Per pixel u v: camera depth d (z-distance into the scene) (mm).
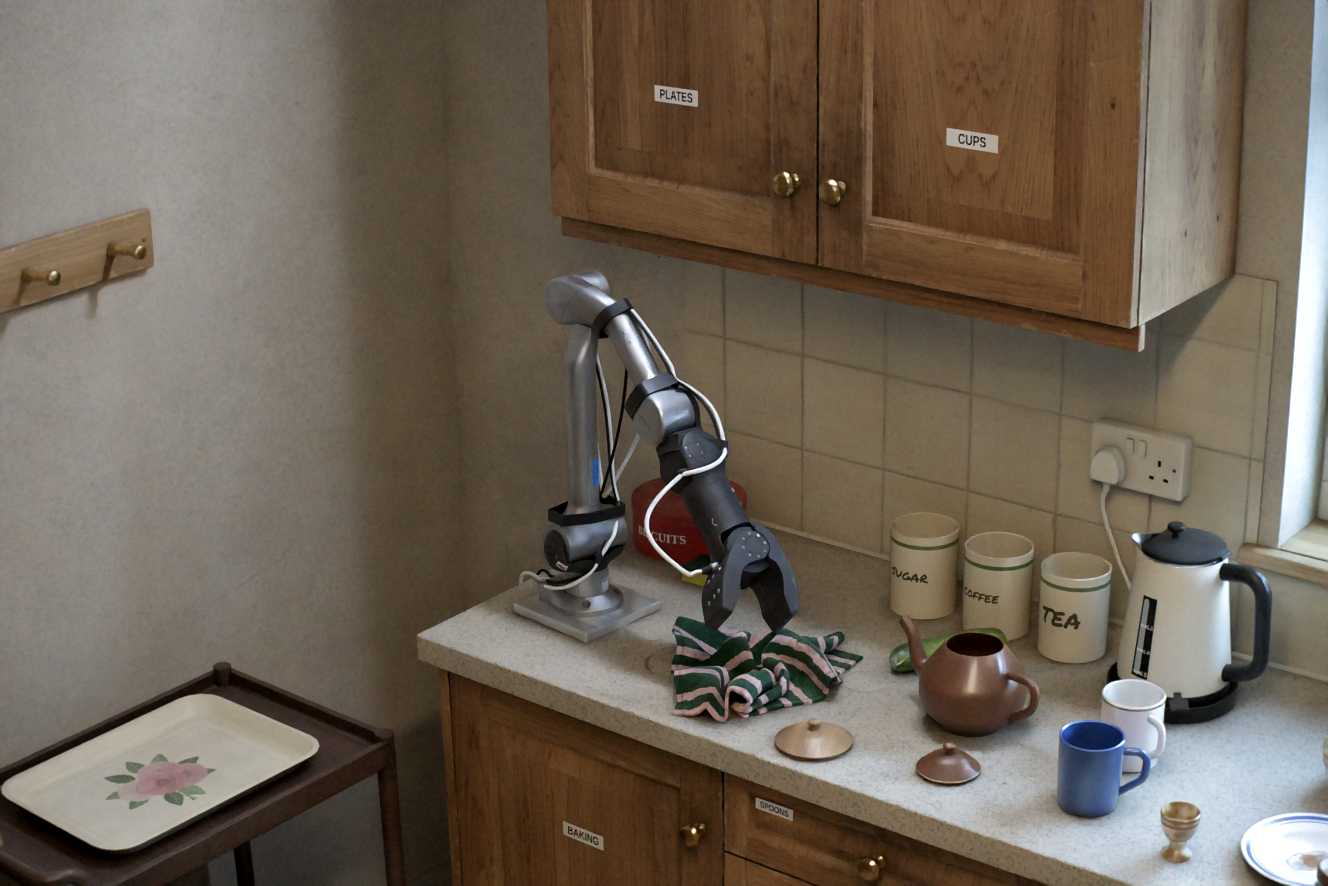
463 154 3762
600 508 3198
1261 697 2957
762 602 2960
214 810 3096
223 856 3695
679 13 2989
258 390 3554
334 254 3628
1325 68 2811
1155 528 3110
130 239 3257
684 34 2994
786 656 3015
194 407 3451
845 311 3345
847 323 3349
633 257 3589
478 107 3710
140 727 3311
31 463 3211
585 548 3182
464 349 3892
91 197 3201
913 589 3201
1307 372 2960
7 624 3232
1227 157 2826
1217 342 2966
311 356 3634
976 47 2716
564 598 3224
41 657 3297
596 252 3636
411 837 4080
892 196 2860
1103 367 3091
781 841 2915
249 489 3582
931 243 2840
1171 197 2711
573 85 3141
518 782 3205
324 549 3749
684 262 3515
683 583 3350
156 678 3497
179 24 3263
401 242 3747
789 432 3478
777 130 2941
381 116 3647
